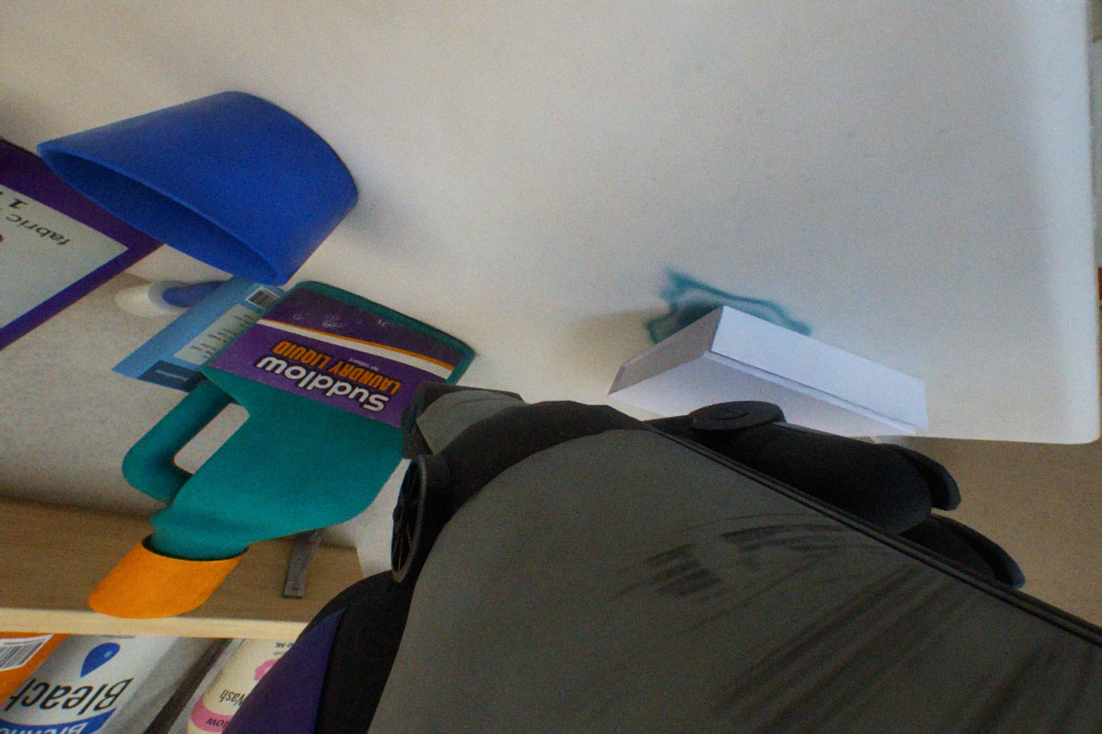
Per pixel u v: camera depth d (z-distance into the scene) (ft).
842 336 0.438
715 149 0.272
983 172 0.233
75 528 1.335
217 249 0.453
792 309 0.419
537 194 0.371
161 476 0.704
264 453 0.689
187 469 1.714
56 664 1.114
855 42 0.194
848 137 0.237
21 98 0.500
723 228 0.339
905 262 0.313
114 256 0.765
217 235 0.452
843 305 0.387
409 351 0.859
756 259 0.363
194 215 0.432
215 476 0.651
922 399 0.451
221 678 1.240
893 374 0.460
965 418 0.532
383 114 0.336
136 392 1.653
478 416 0.185
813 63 0.208
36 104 0.502
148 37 0.335
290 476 0.697
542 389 1.194
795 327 0.450
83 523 1.387
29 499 1.433
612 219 0.372
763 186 0.288
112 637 1.167
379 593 0.178
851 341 0.442
